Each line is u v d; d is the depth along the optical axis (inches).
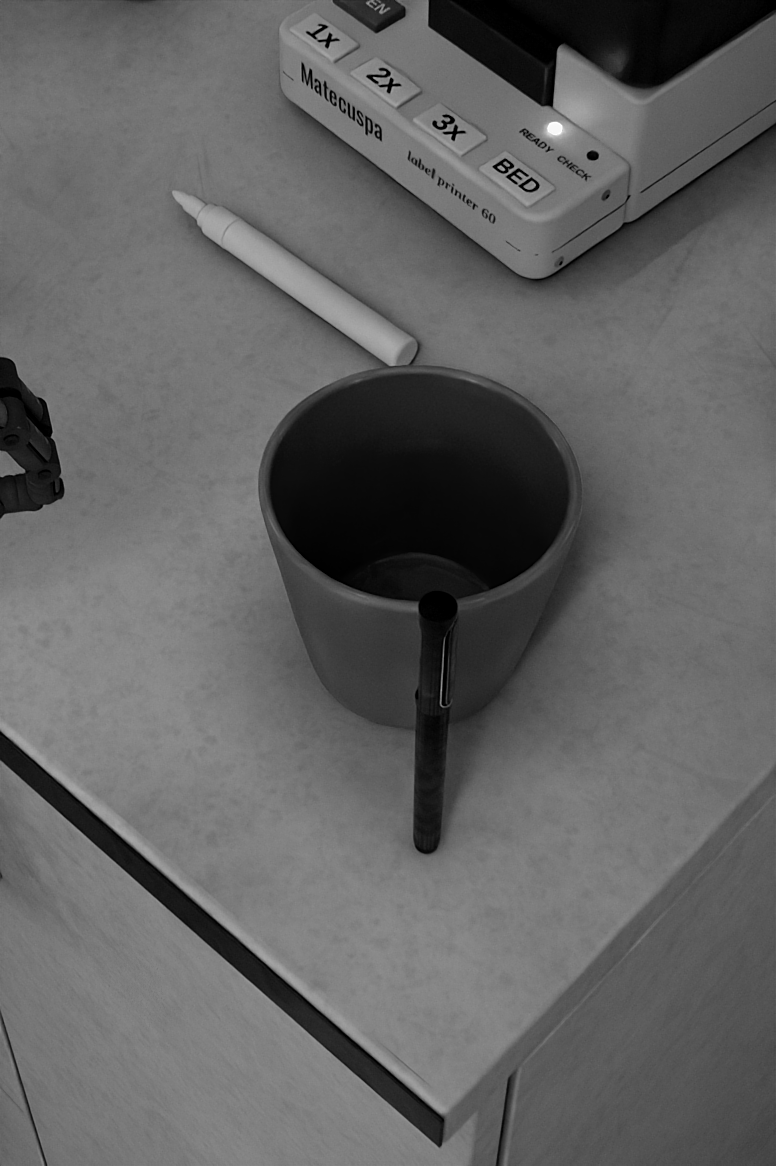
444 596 25.88
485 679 30.20
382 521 32.34
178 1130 42.01
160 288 37.00
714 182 37.64
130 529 33.90
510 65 36.68
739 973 37.15
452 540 32.46
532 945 29.10
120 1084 43.23
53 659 32.51
